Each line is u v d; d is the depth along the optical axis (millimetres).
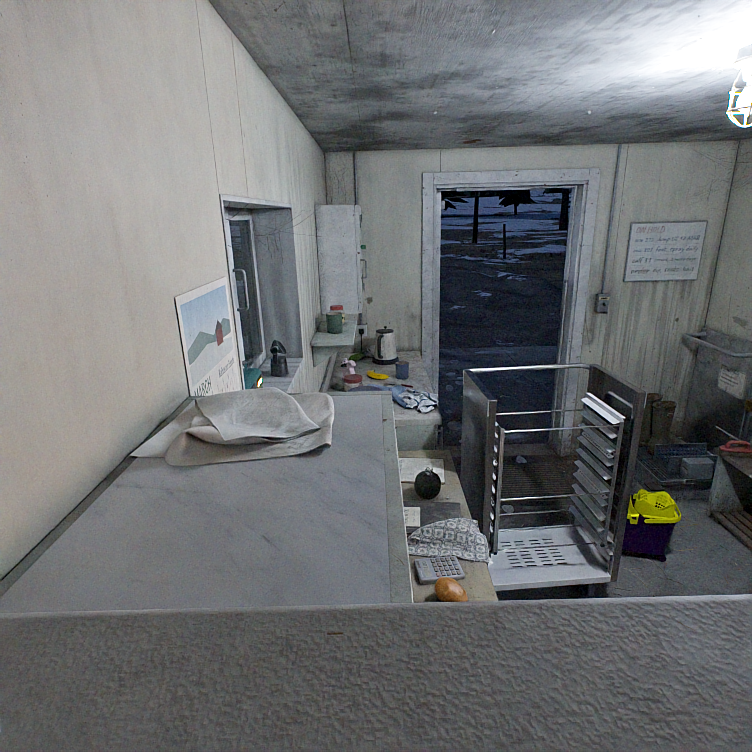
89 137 528
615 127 2506
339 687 74
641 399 2019
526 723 68
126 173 606
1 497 392
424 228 3275
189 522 452
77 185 504
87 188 522
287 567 390
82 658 81
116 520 458
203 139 888
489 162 3164
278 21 1040
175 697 74
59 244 473
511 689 73
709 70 1505
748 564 2616
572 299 3447
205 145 898
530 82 1585
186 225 796
